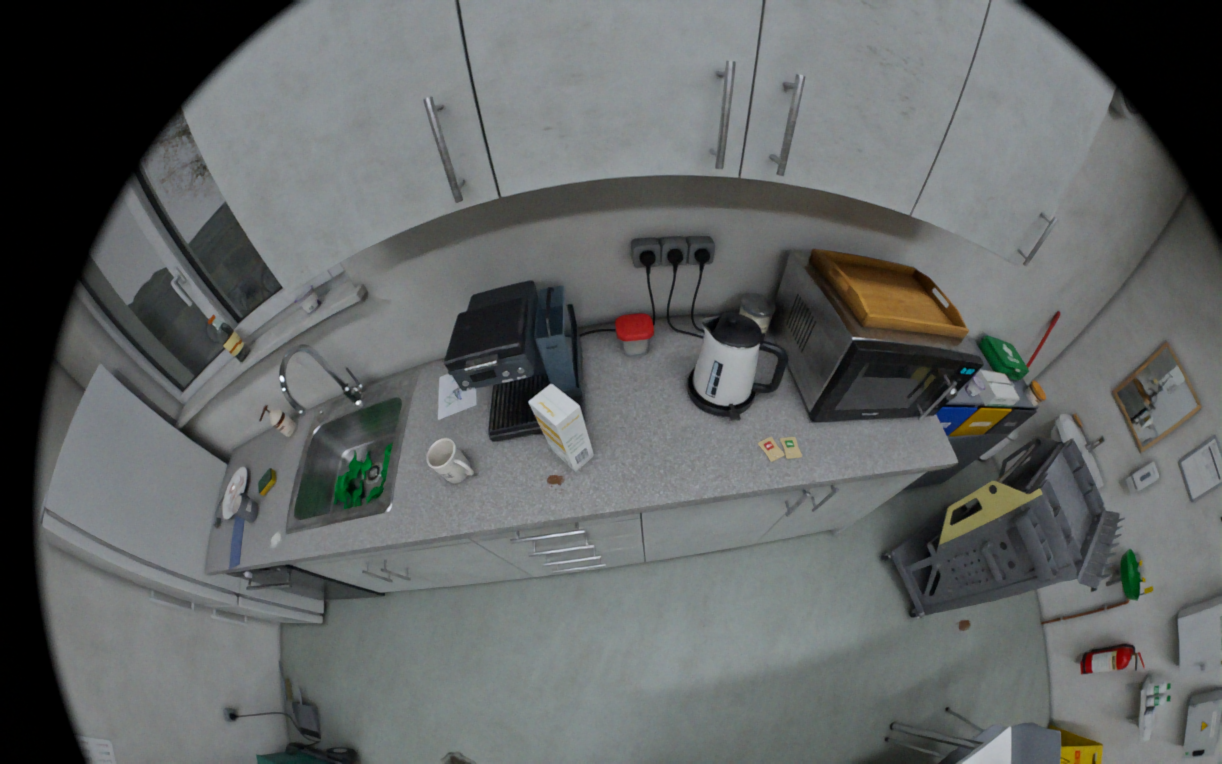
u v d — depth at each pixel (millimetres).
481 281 751
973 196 306
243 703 882
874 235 716
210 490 719
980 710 1321
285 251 244
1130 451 720
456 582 1380
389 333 793
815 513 1234
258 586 857
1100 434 939
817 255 682
